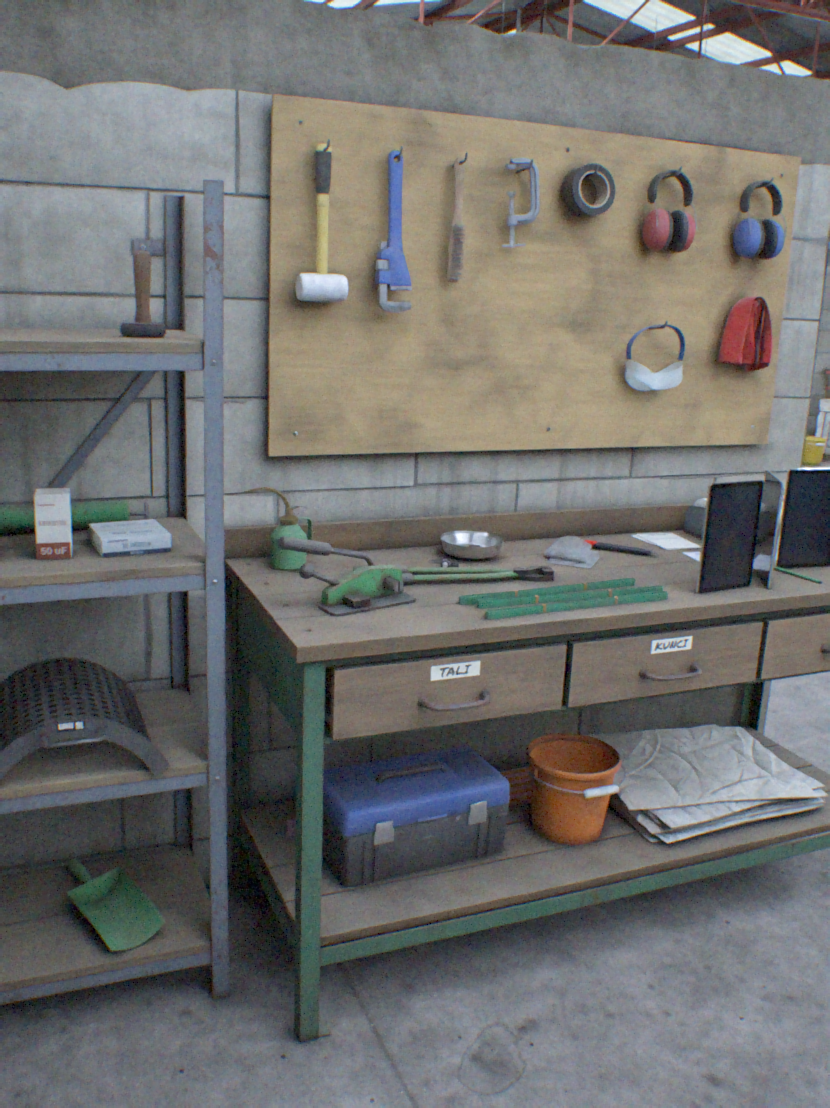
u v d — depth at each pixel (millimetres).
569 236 2372
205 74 2009
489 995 2143
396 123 2149
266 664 2043
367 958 2248
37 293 1996
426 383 2326
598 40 11958
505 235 2309
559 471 2562
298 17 2049
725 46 11156
